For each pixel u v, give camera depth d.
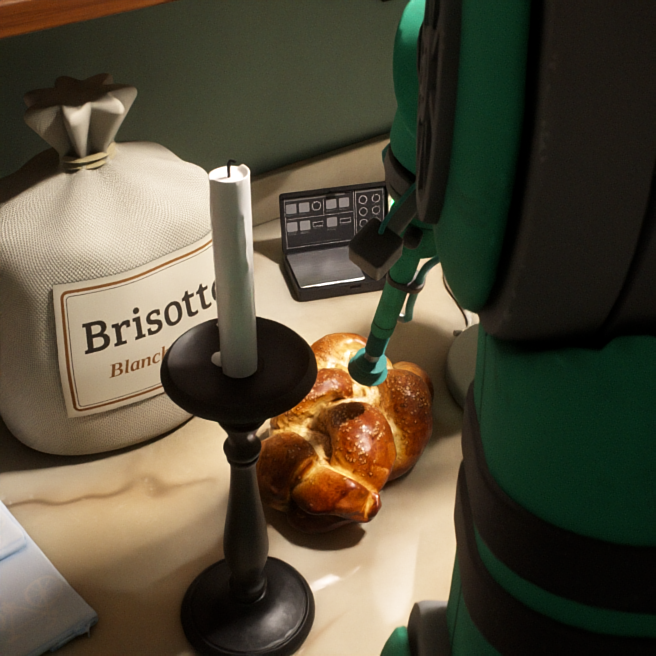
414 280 0.715
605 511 0.194
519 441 0.202
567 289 0.171
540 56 0.155
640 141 0.153
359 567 0.791
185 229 0.805
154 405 0.861
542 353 0.190
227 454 0.639
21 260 0.764
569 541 0.198
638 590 0.198
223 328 0.576
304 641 0.737
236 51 1.046
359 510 0.788
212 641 0.720
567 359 0.185
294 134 1.152
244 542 0.683
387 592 0.773
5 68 0.908
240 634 0.724
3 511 0.806
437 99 0.174
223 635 0.723
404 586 0.777
